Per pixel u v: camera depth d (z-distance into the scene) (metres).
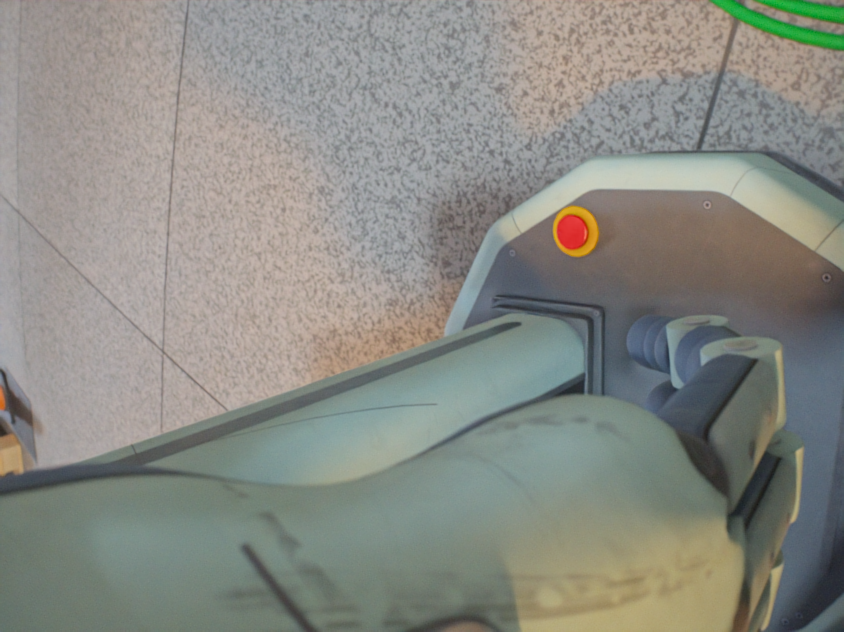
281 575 0.051
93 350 2.155
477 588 0.055
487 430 0.069
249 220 1.427
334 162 1.223
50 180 2.166
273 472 0.404
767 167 0.565
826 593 0.547
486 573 0.056
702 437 0.077
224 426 0.437
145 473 0.059
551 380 0.614
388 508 0.059
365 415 0.466
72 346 2.288
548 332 0.634
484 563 0.056
